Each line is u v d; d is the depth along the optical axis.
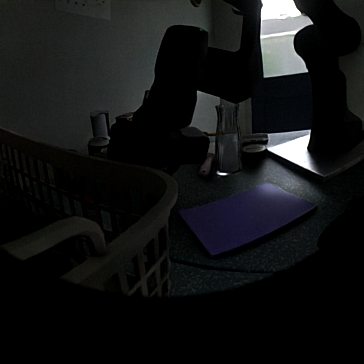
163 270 0.176
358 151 0.445
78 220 0.080
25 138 0.318
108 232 0.226
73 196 0.259
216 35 2.222
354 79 1.574
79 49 0.815
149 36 1.237
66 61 0.755
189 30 0.424
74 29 0.810
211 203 0.419
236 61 0.449
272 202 0.370
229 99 0.447
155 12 1.329
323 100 0.561
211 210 0.390
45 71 0.674
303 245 0.212
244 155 0.650
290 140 0.740
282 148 0.651
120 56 1.009
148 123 0.366
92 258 0.082
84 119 0.769
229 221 0.337
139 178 0.226
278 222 0.294
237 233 0.292
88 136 0.765
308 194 0.367
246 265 0.207
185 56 0.407
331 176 0.397
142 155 0.412
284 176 0.488
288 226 0.280
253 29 0.473
